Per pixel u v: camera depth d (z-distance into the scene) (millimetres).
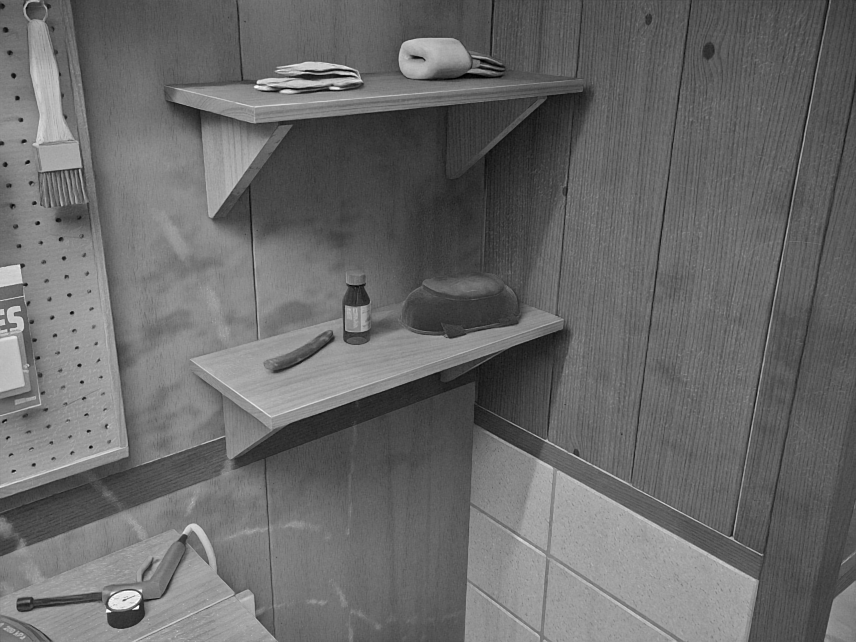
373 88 1171
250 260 1324
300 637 1639
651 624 1540
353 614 1719
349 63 1337
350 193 1411
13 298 1042
